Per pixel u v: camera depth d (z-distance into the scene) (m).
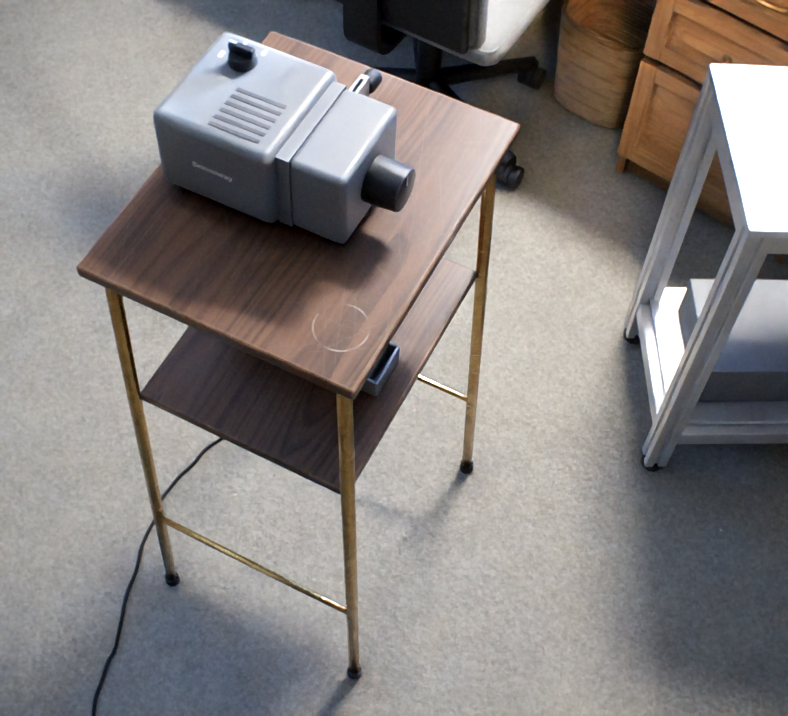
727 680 1.973
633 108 2.370
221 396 1.527
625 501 2.147
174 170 1.295
